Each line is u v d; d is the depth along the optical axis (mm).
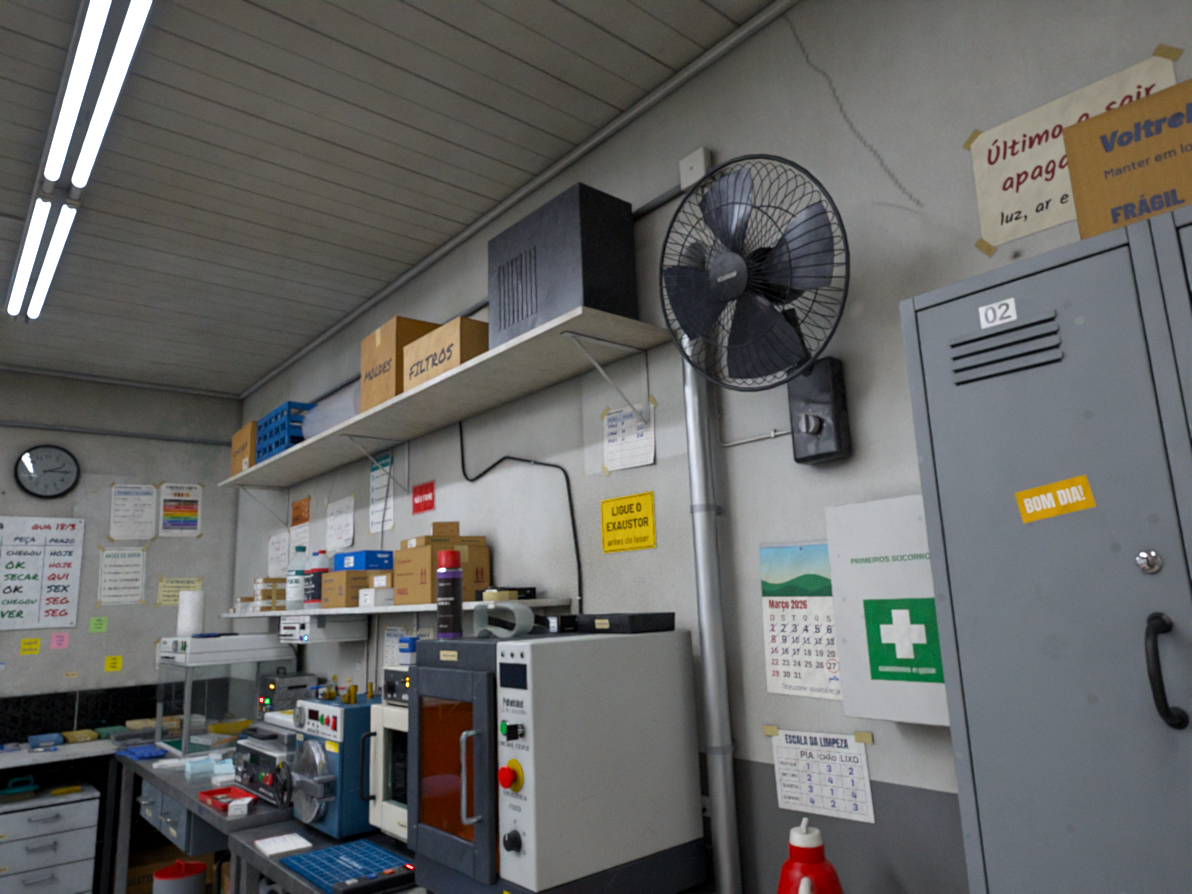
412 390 2303
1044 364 876
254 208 2528
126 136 2121
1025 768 852
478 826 1459
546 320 1930
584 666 1492
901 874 1354
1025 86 1318
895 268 1471
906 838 1353
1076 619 828
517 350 1943
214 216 2565
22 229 2599
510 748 1438
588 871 1419
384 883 1677
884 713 1266
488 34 1796
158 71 1875
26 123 2049
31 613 3850
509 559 2364
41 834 3291
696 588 1680
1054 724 835
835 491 1525
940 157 1423
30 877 3244
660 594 1863
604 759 1485
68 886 3319
